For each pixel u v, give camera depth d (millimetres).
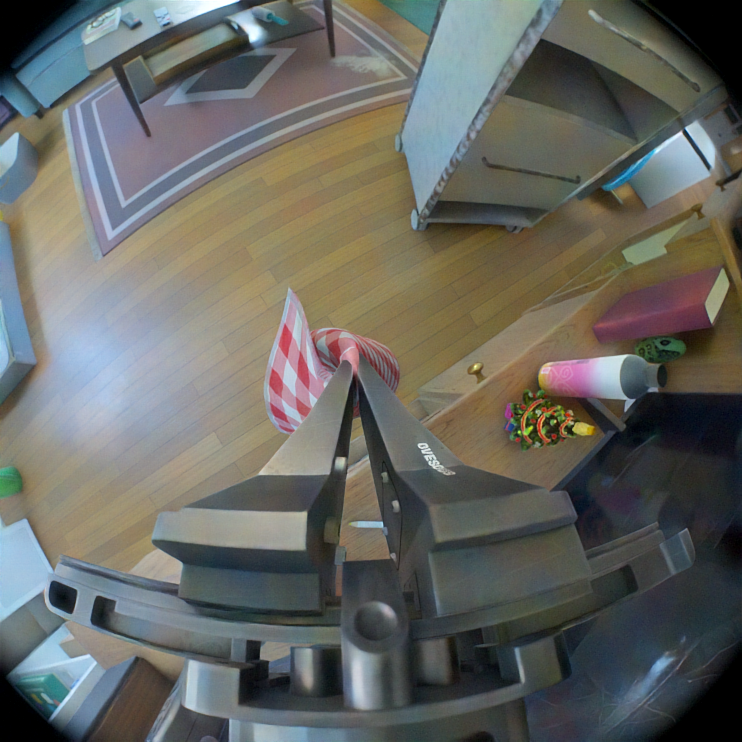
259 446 894
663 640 111
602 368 305
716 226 273
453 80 480
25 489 764
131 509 832
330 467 67
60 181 812
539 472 439
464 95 464
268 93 922
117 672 297
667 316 303
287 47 937
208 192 895
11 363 687
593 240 1067
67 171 816
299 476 63
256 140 912
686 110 267
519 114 414
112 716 199
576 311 458
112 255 848
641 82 257
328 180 943
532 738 107
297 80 937
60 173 810
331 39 855
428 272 969
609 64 247
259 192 915
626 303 429
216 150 894
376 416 82
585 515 291
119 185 846
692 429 257
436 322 967
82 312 830
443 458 68
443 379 716
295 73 937
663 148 813
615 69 252
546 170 589
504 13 259
